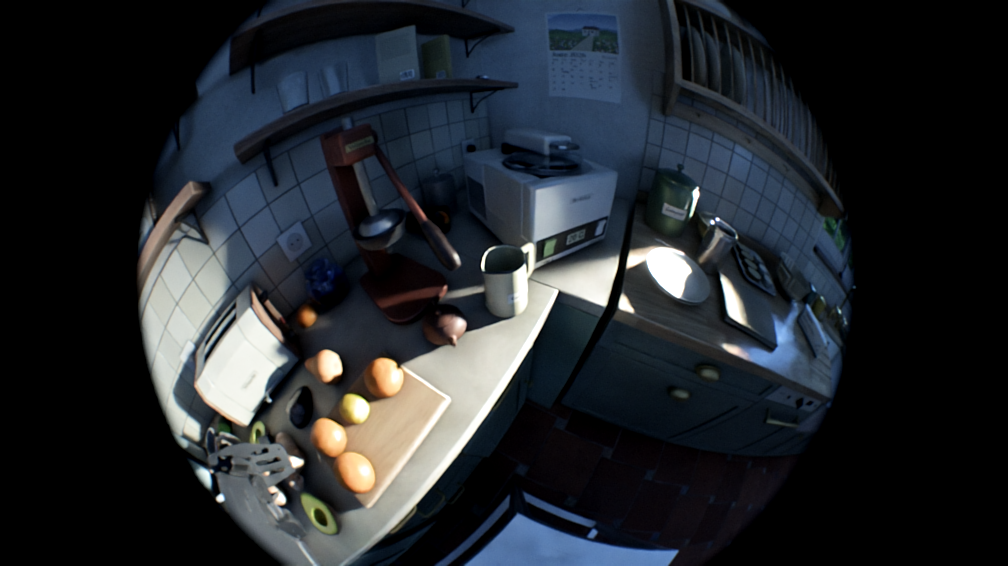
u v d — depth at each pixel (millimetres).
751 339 287
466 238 657
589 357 622
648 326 400
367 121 482
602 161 801
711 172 522
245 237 296
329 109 262
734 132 346
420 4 229
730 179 474
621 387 641
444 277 509
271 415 250
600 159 800
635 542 204
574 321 523
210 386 122
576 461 824
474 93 800
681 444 652
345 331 431
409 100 578
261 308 281
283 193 363
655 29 281
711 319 361
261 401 245
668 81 369
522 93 771
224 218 224
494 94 831
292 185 376
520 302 426
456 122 778
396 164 640
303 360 367
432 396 317
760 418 273
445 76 488
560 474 785
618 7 282
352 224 410
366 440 253
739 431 371
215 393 130
